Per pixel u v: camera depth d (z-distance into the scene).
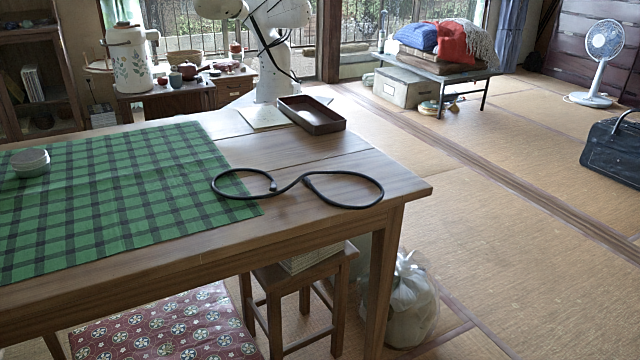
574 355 1.297
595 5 3.685
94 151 0.912
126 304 0.642
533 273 1.633
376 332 1.038
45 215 0.696
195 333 1.130
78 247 0.626
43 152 0.823
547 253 1.744
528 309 1.466
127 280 0.584
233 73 2.719
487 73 3.043
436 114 3.098
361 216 0.758
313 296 1.503
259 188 0.794
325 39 3.609
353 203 0.757
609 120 2.335
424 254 1.721
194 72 2.176
